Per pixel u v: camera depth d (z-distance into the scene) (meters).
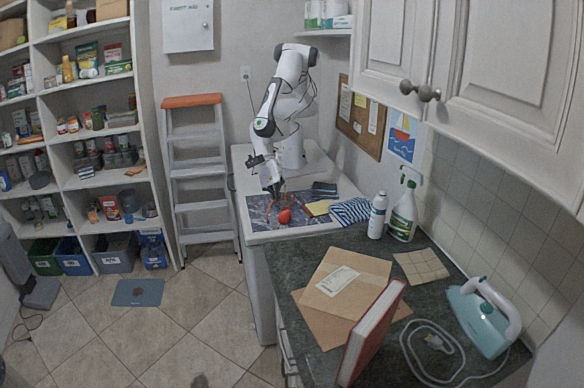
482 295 0.765
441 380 0.536
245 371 1.377
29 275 1.456
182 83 1.776
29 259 1.605
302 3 1.722
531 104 0.287
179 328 1.585
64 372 1.104
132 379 1.209
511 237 0.662
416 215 0.960
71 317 1.472
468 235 0.834
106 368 1.224
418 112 0.529
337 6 1.257
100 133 1.419
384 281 0.830
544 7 0.222
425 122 0.506
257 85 1.930
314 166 1.685
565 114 0.238
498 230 0.709
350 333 0.445
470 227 0.823
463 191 0.845
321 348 0.636
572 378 0.405
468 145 0.408
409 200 0.952
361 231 1.069
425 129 1.012
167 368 1.322
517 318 0.528
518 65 0.289
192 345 1.489
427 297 0.778
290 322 0.712
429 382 0.536
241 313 1.745
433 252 0.944
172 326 1.590
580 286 0.438
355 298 0.770
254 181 1.524
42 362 1.099
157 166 1.799
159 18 1.517
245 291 1.918
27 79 1.124
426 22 0.450
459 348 0.610
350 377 0.499
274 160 1.208
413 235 1.049
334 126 1.892
